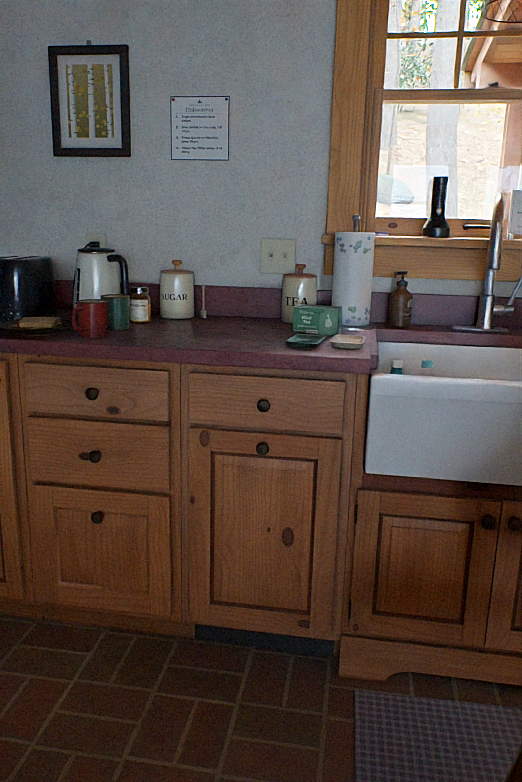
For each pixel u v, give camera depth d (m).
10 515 1.856
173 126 2.123
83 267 2.015
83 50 2.095
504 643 1.702
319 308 1.861
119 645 1.928
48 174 2.233
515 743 1.587
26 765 1.497
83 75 2.124
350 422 1.647
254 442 1.682
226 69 2.059
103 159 2.190
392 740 1.587
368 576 1.720
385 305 2.132
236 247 2.187
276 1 1.989
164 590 1.832
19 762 1.505
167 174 2.167
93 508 1.807
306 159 2.084
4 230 2.307
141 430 1.726
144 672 1.815
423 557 1.682
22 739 1.572
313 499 1.700
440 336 1.999
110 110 2.137
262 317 2.208
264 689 1.760
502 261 2.042
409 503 1.653
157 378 1.683
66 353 1.686
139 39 2.080
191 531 1.774
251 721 1.645
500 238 1.780
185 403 1.708
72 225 2.262
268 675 1.814
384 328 2.034
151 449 1.735
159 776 1.476
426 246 2.039
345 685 1.782
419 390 1.544
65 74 2.133
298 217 2.131
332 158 2.051
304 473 1.683
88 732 1.598
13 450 1.820
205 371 1.678
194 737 1.590
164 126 2.132
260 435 1.675
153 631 1.983
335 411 1.627
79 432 1.757
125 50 2.074
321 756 1.542
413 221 2.134
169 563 1.809
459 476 1.581
